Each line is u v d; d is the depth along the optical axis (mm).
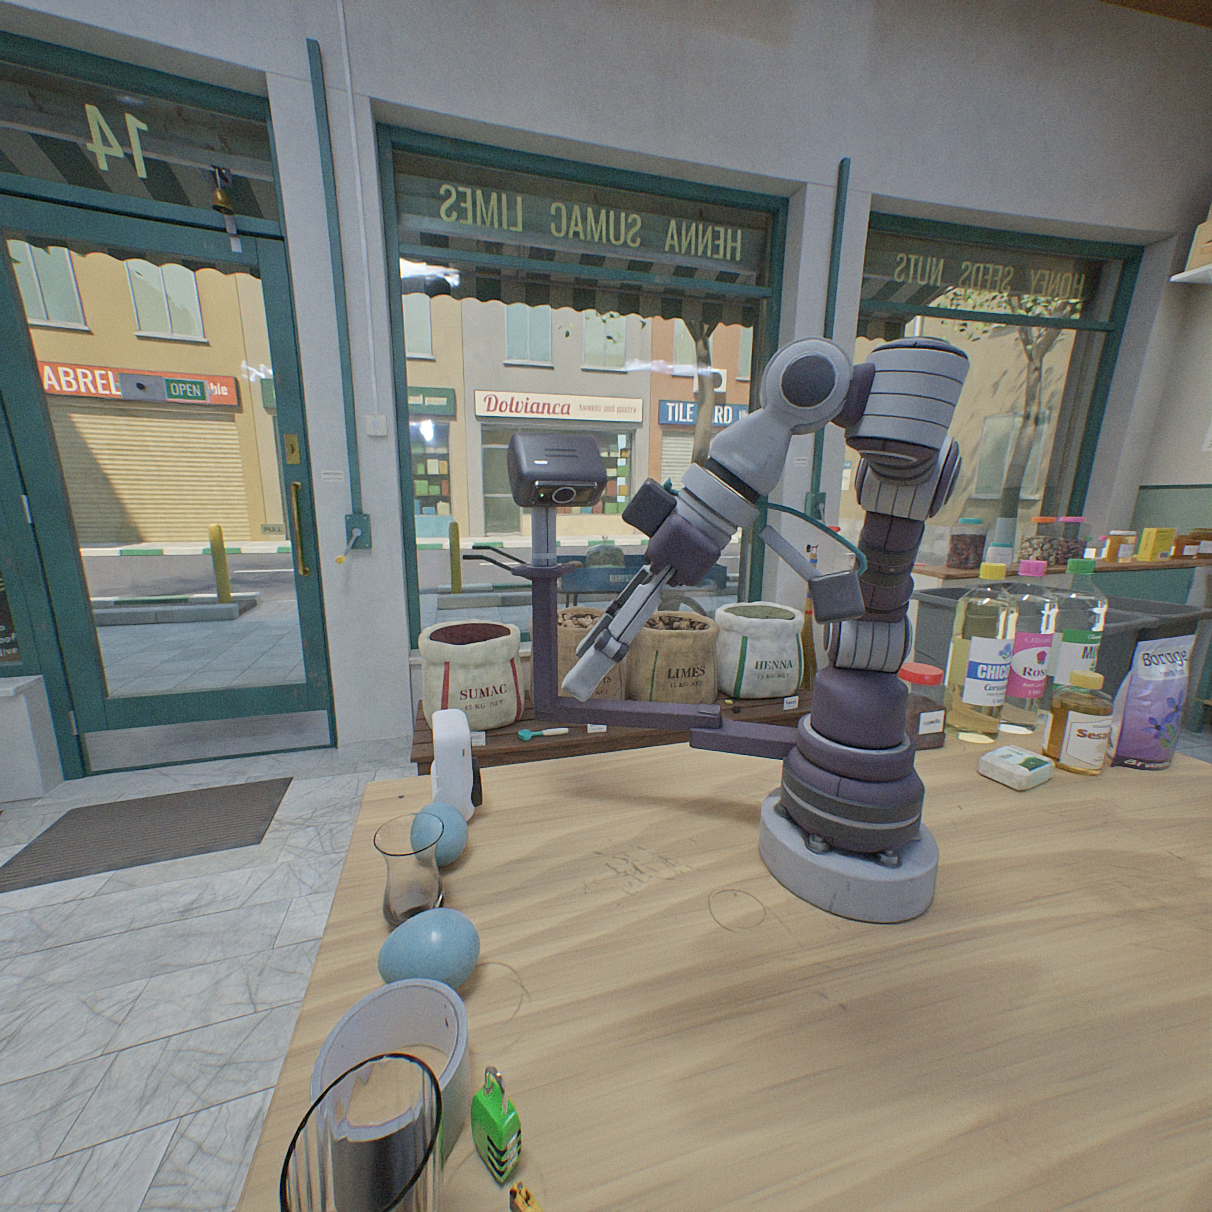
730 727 606
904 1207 305
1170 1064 386
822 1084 359
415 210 2309
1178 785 736
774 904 510
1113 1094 365
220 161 2091
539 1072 363
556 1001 411
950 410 243
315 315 1985
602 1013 402
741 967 442
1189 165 2915
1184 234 3004
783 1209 301
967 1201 309
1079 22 2588
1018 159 2645
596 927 481
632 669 2308
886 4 2333
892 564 417
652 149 2188
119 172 2948
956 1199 309
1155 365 3141
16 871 1684
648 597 286
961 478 10041
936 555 10233
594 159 2226
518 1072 363
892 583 433
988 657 809
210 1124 1032
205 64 1817
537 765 766
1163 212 2934
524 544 11007
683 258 2627
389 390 2100
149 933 1449
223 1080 1101
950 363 234
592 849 586
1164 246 3039
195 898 1564
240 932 1444
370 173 1948
